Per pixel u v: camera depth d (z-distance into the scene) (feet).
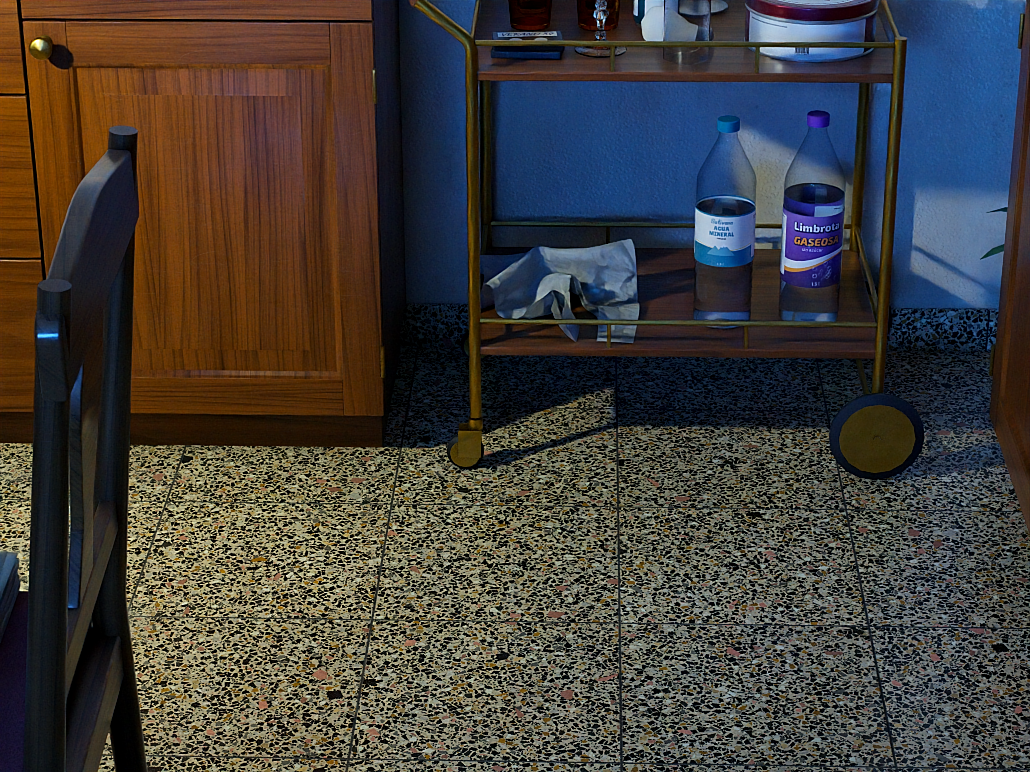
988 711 9.887
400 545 11.188
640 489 11.685
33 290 11.601
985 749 9.636
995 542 11.186
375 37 11.108
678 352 11.591
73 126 11.242
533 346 11.619
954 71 12.496
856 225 12.638
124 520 7.613
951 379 12.811
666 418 12.398
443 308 13.134
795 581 10.866
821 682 10.095
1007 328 11.438
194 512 11.493
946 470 11.851
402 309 12.868
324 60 11.064
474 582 10.872
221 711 9.916
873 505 11.523
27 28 11.048
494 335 11.740
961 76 12.506
